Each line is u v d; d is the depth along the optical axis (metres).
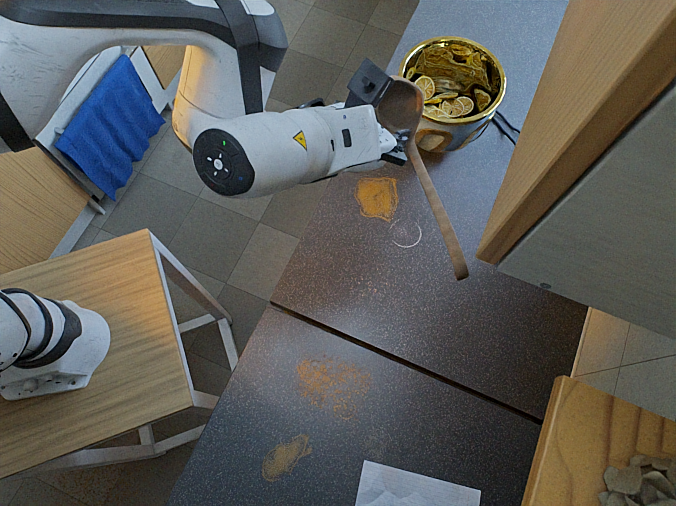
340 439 0.855
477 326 0.926
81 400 0.915
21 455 0.882
